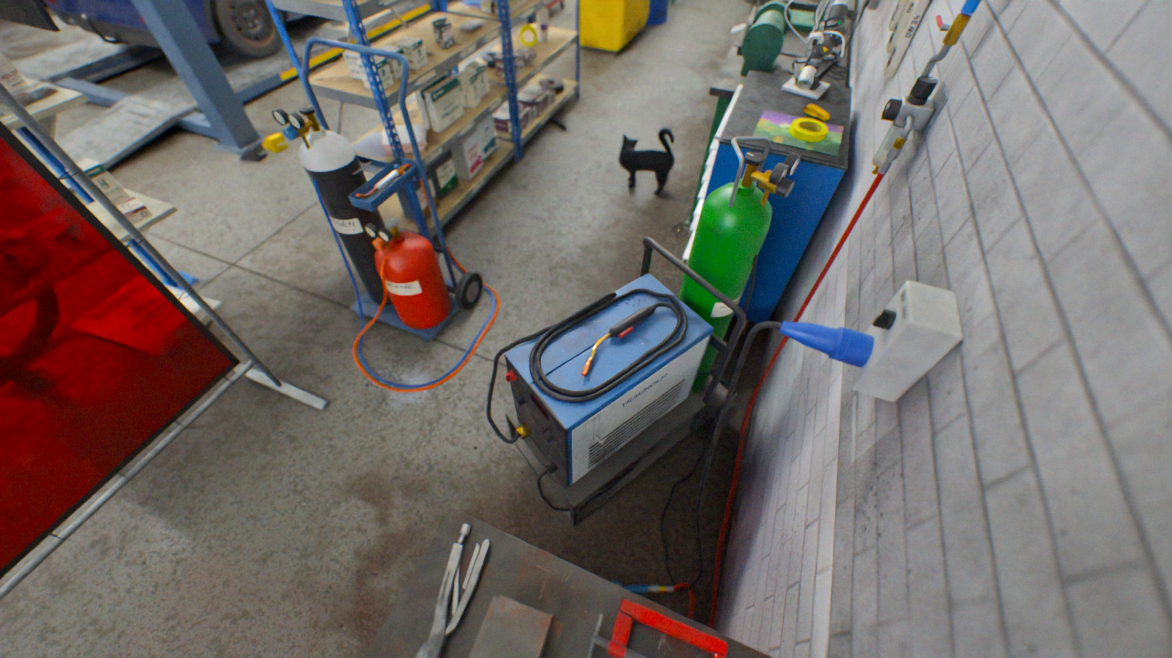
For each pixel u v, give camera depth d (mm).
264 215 2829
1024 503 442
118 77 4054
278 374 2082
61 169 1873
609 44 4542
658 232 2798
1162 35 461
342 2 1685
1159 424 345
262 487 1751
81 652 1413
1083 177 505
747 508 1544
